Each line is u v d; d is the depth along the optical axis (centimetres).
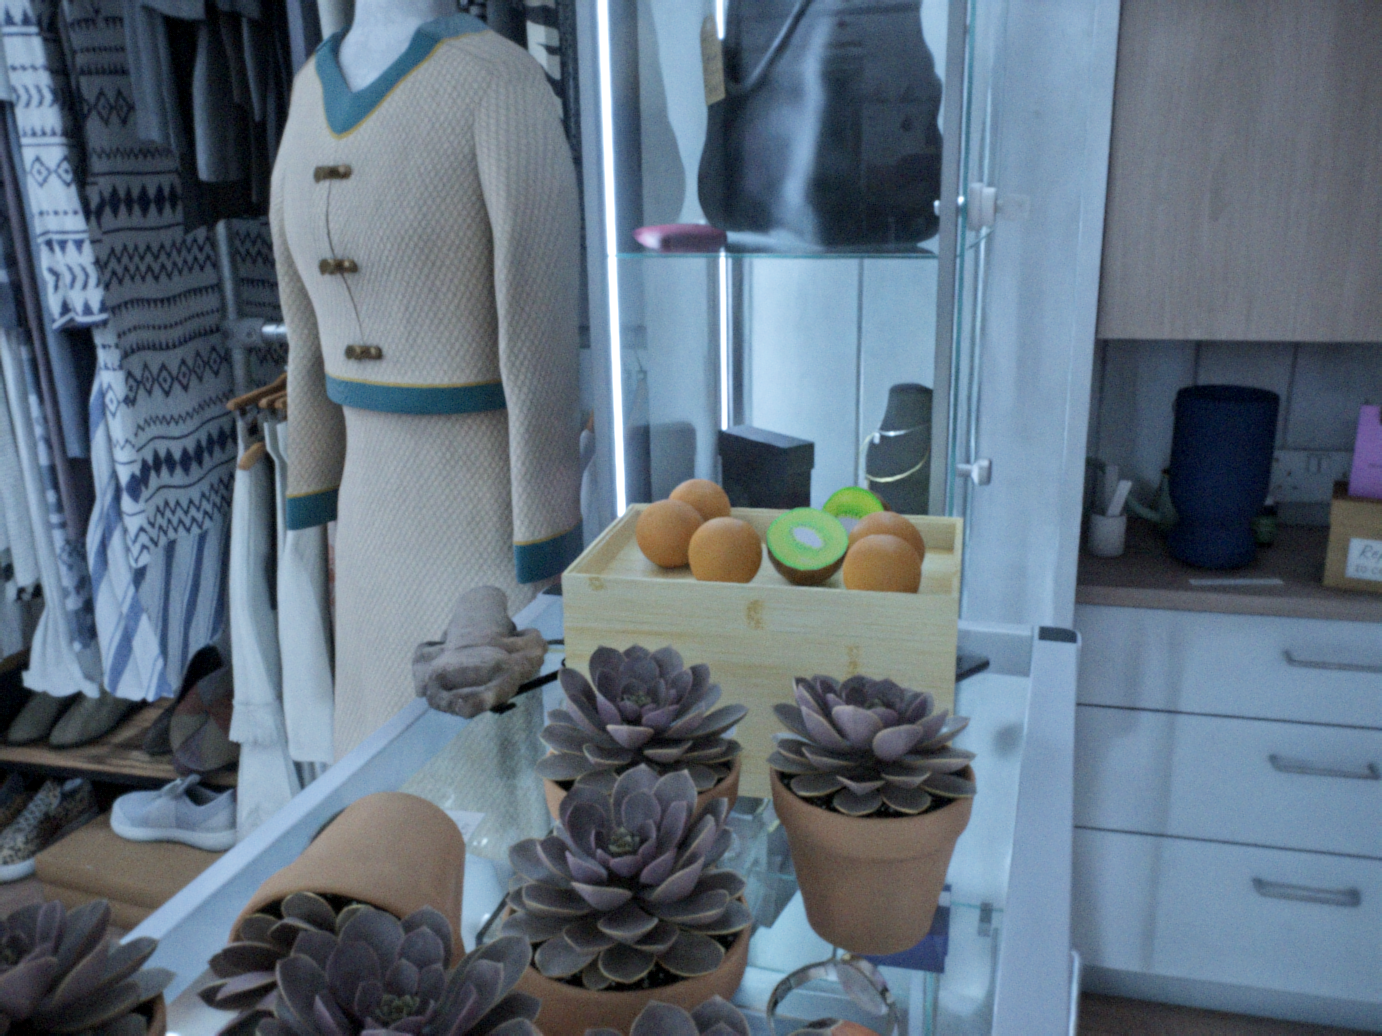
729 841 54.0
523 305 123.1
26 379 181.4
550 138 120.7
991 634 108.6
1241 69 138.1
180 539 200.8
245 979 51.2
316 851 57.3
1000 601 162.2
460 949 56.3
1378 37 134.0
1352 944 177.8
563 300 127.1
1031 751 86.6
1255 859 177.7
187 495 199.0
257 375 215.8
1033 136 144.9
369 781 87.8
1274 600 165.4
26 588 202.0
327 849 57.0
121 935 217.7
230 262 194.3
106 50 175.8
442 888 57.7
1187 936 183.8
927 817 60.8
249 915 54.7
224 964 55.6
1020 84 143.6
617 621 79.9
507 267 120.6
